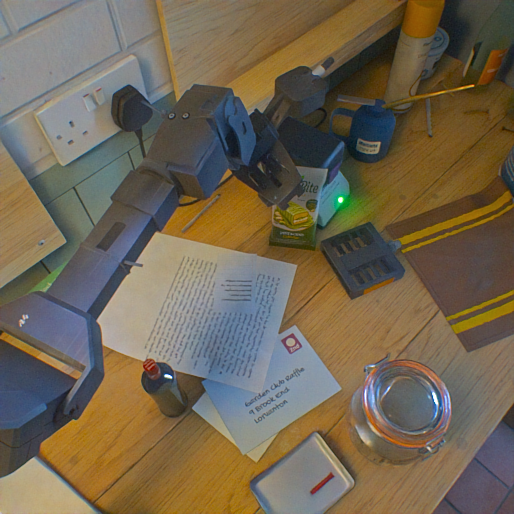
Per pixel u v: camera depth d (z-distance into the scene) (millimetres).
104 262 381
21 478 598
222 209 831
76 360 337
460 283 732
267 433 624
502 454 1434
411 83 881
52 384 329
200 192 418
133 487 602
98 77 575
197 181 405
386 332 698
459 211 805
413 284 738
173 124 440
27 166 588
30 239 644
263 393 652
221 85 728
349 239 779
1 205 579
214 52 676
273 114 534
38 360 349
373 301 726
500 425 1478
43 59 520
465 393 647
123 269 388
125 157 694
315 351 687
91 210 710
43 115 551
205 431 635
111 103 609
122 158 691
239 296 737
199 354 690
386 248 746
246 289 743
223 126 460
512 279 727
